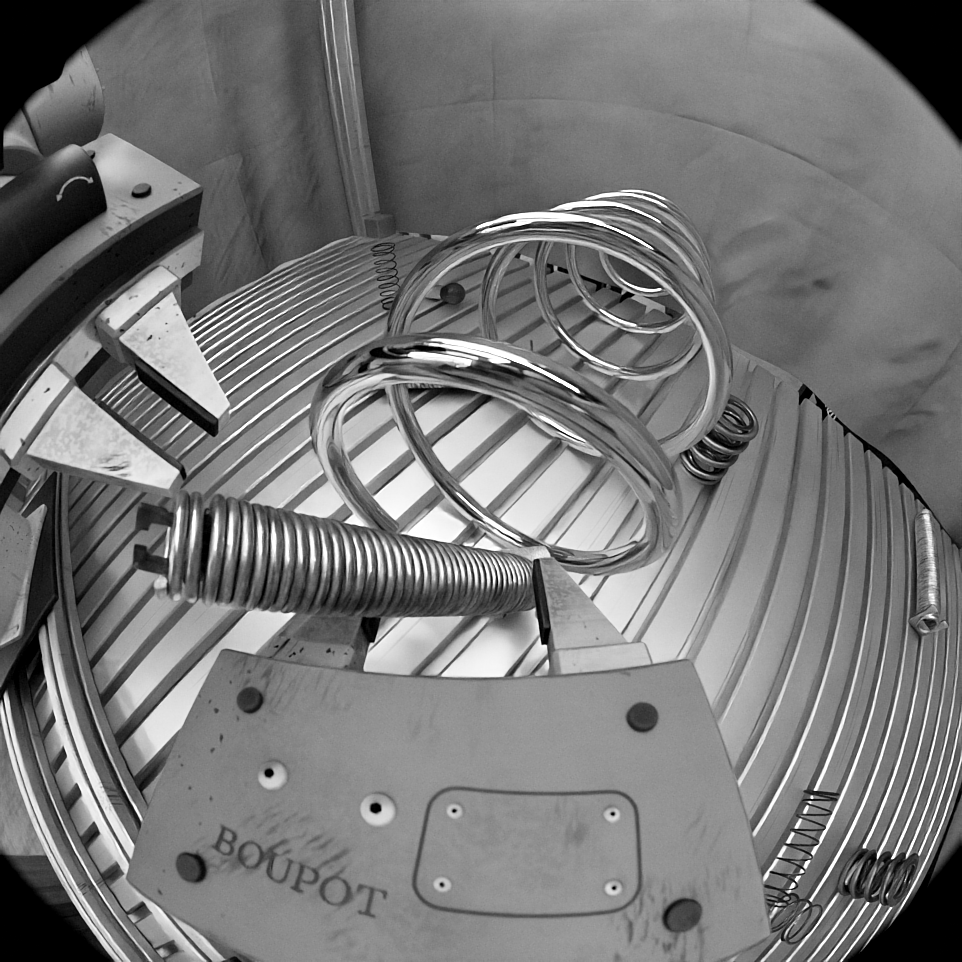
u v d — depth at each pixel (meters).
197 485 0.211
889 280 0.125
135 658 0.142
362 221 0.466
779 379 1.451
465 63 0.213
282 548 0.066
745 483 0.201
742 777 0.106
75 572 0.171
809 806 0.083
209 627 0.156
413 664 0.151
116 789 0.077
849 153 0.078
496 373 0.060
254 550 0.061
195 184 0.055
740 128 0.135
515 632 0.159
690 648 0.159
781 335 0.254
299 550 0.068
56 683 0.095
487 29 0.157
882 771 0.074
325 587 0.072
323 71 0.238
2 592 0.091
